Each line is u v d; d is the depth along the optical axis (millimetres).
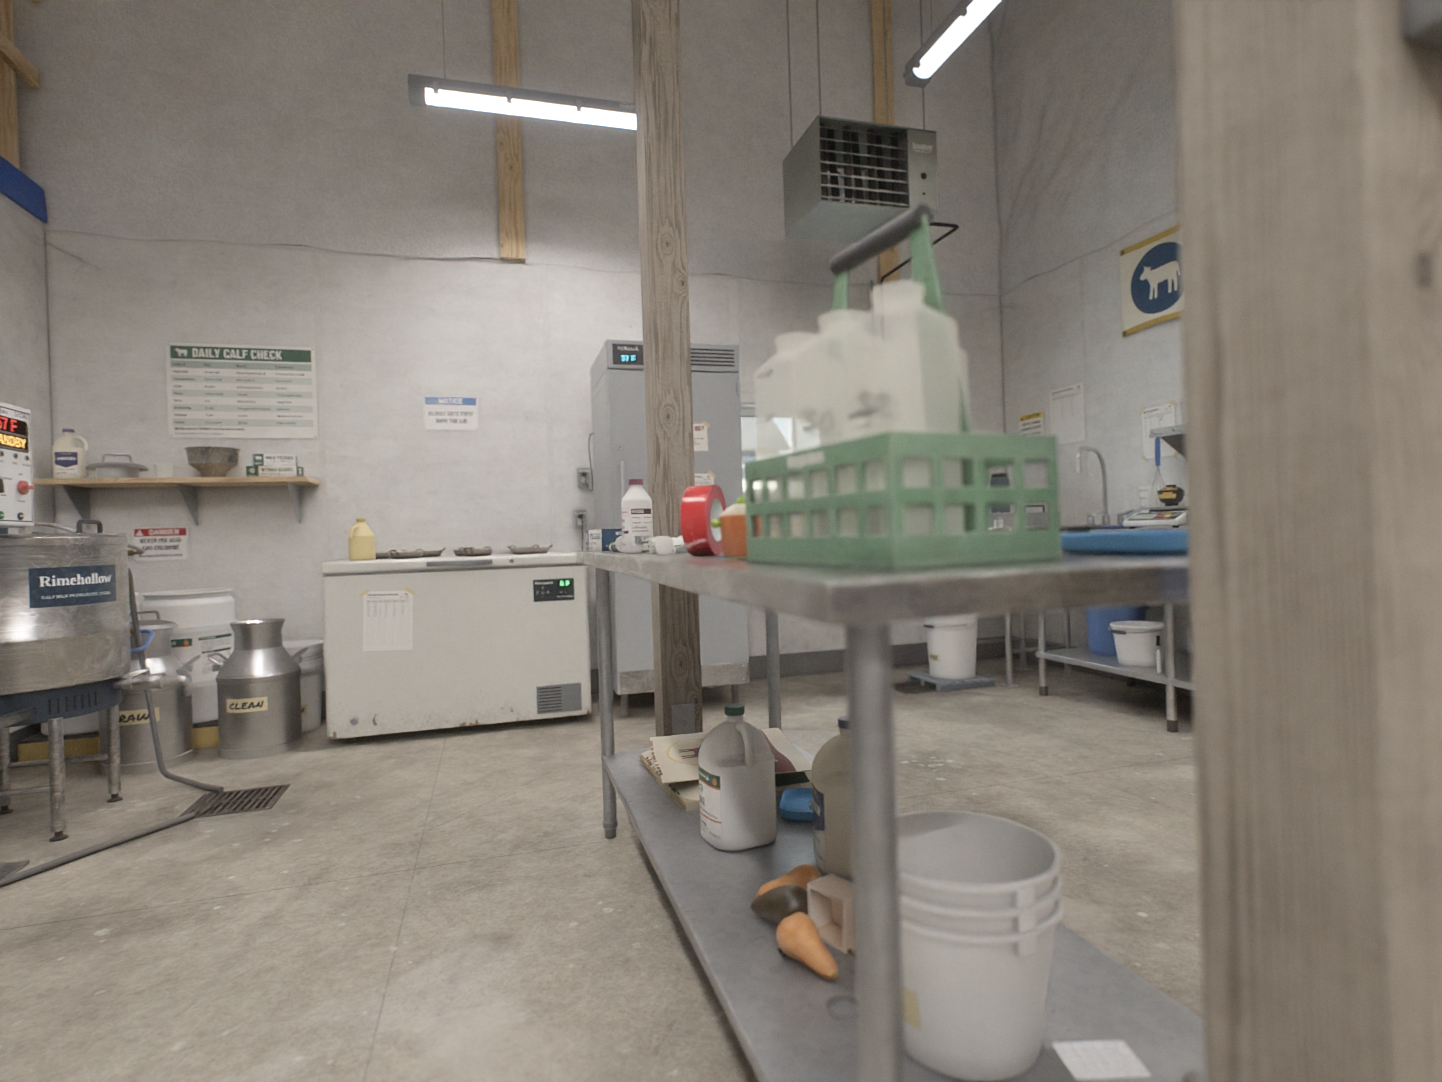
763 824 1683
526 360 4590
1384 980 499
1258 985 582
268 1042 1488
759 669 4989
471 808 2749
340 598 3628
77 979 1733
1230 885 601
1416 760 505
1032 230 5088
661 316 2661
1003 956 930
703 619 4103
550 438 4624
